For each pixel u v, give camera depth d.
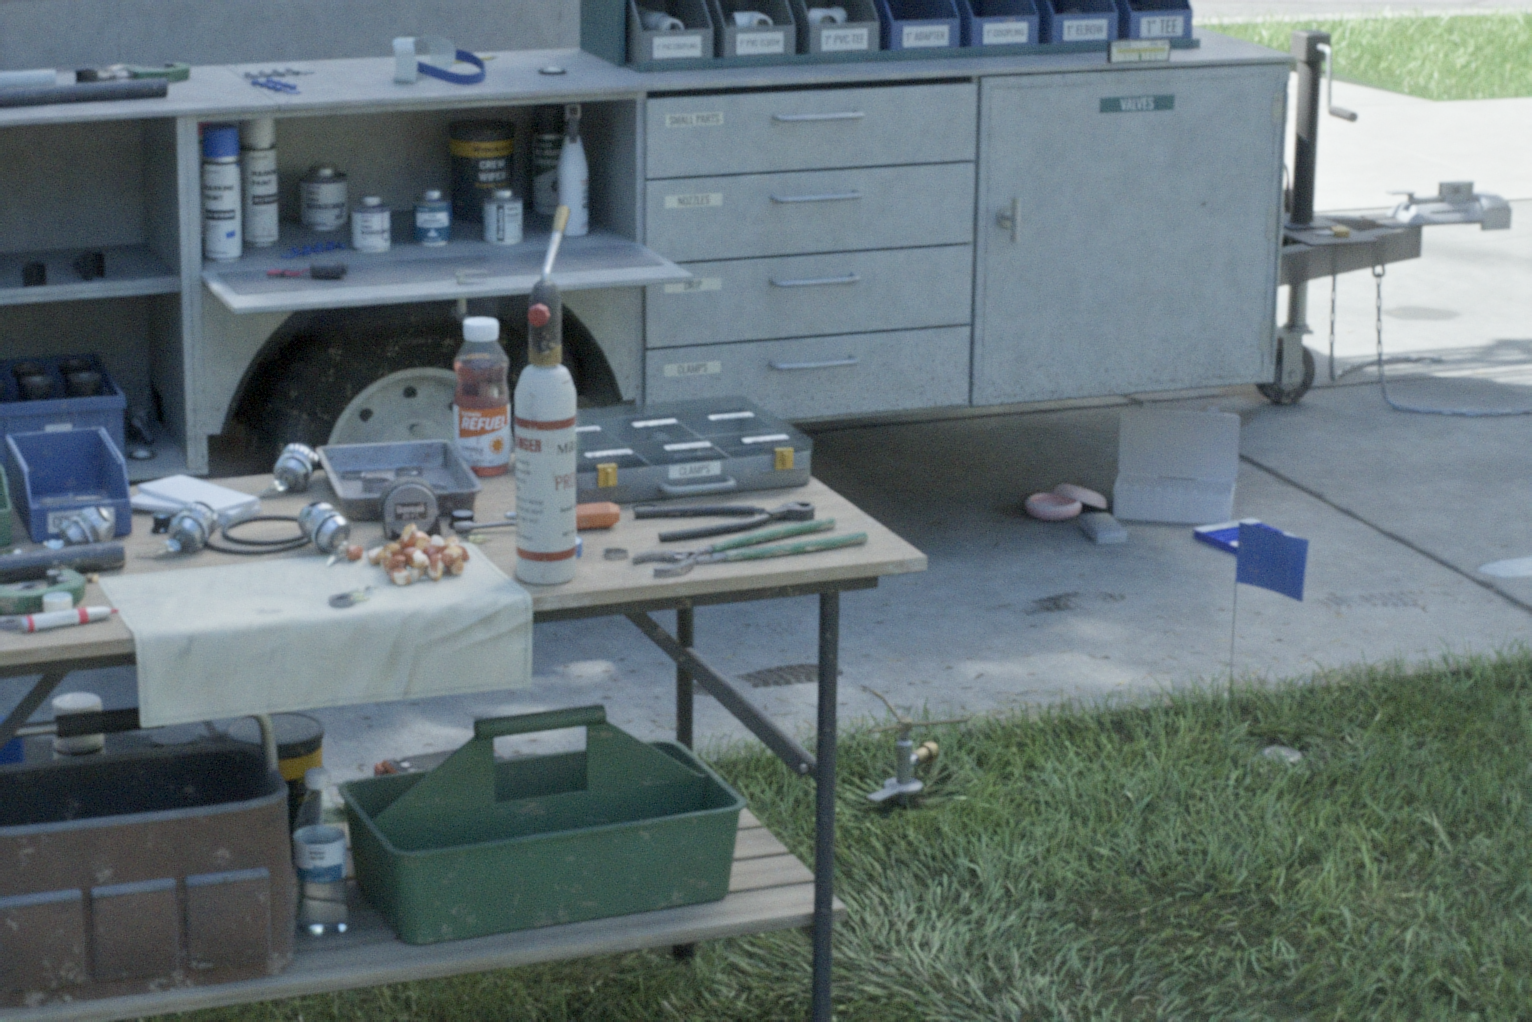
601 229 6.202
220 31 7.260
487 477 4.396
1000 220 6.317
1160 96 6.373
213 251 5.891
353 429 6.104
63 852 3.878
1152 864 5.021
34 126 6.063
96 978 3.935
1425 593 6.428
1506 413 7.744
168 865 3.928
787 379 6.255
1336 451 7.419
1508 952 4.760
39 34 7.121
